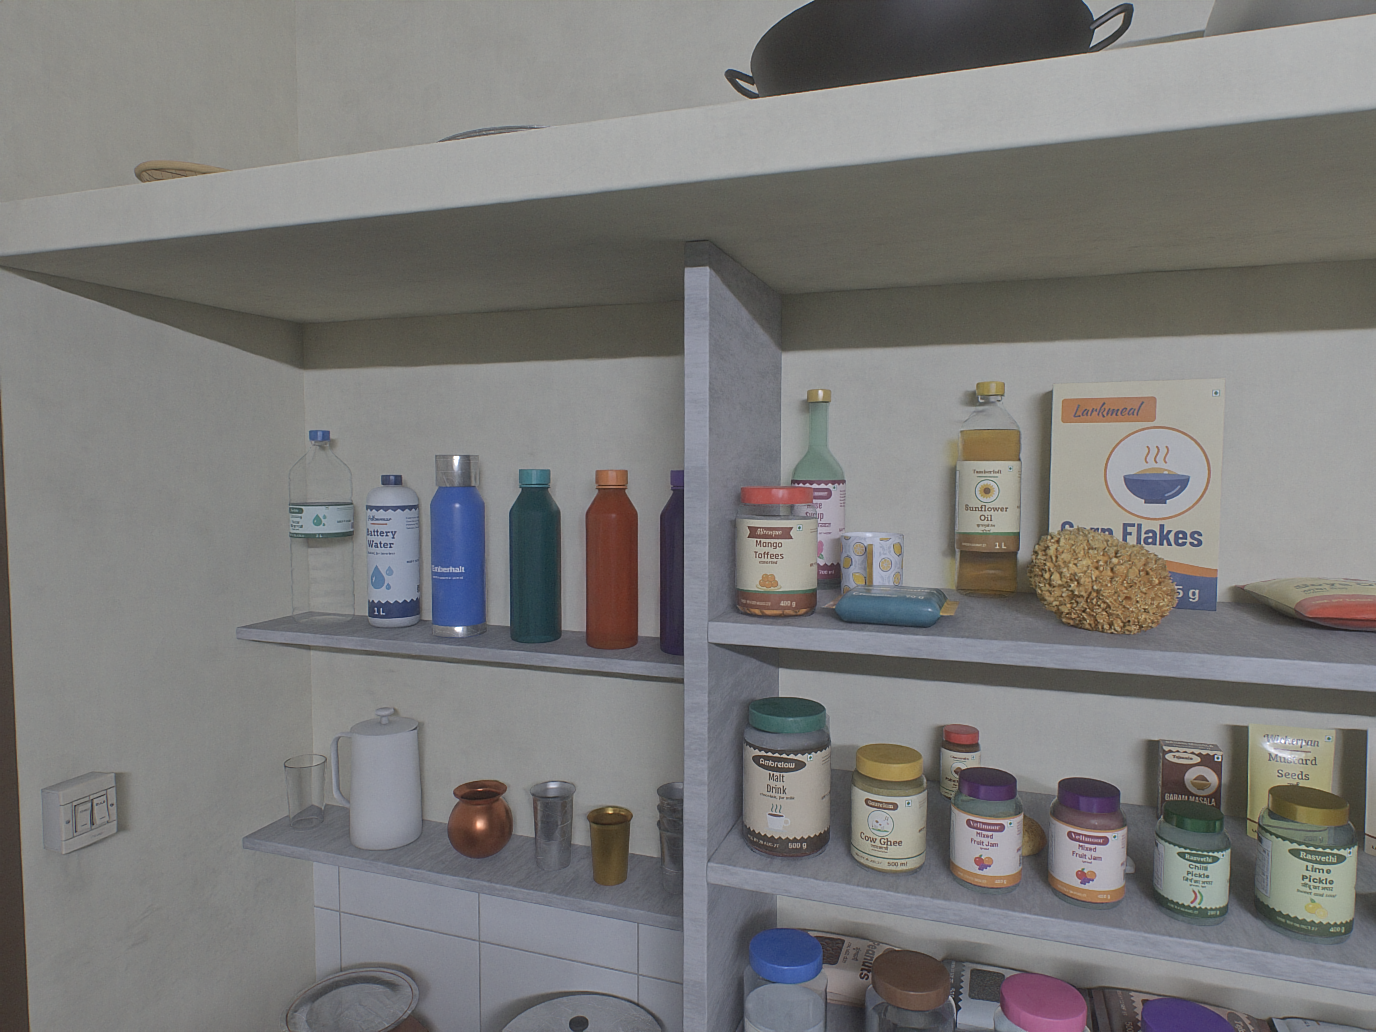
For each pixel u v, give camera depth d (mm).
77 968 1234
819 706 1055
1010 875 936
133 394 1294
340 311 1463
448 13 1469
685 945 1034
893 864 973
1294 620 1009
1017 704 1234
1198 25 1115
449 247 1016
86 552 1233
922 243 993
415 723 1505
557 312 1435
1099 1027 1126
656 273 1157
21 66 1137
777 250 1028
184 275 1175
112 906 1281
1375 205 841
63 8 1186
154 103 1316
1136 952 869
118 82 1262
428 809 1575
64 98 1190
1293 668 811
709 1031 1043
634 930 1444
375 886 1614
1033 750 1231
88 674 1239
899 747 1029
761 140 750
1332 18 733
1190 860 873
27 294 1150
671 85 1349
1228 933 865
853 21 831
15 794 1147
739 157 757
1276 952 832
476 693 1528
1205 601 1072
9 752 1139
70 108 1198
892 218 890
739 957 1163
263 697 1538
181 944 1392
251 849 1495
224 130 1435
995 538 1146
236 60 1454
